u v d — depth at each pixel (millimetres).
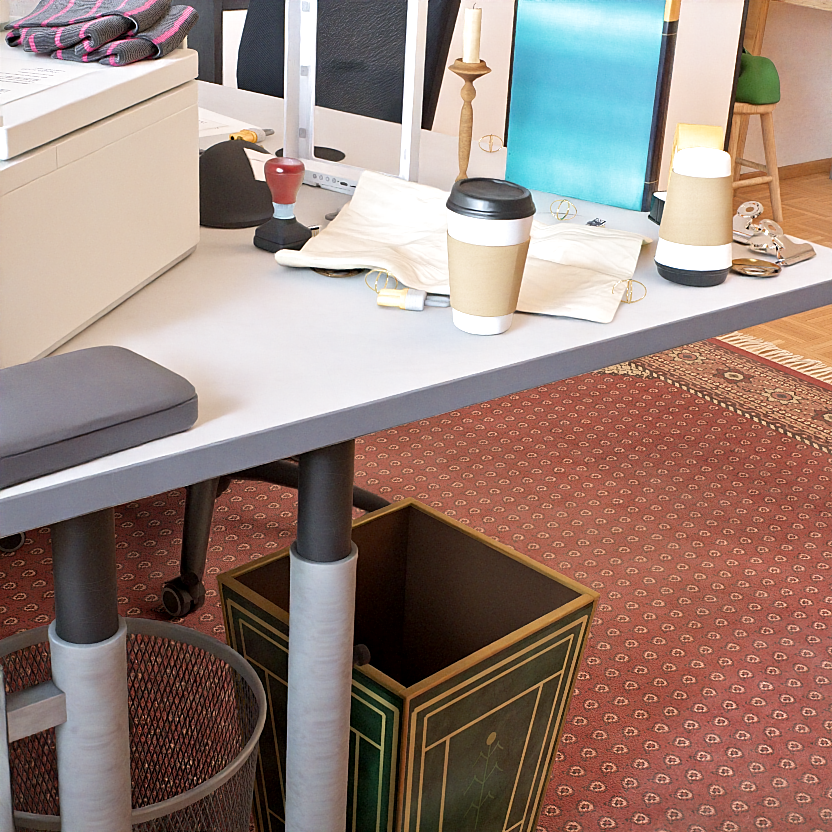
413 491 2474
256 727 1264
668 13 1332
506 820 1522
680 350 3174
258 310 1094
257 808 1562
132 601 2100
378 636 1641
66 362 893
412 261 1187
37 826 1148
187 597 2044
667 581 2237
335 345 1036
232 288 1138
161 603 2099
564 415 2810
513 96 1445
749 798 1761
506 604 1544
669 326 1120
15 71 1029
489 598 1560
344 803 1164
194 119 1154
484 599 1566
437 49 2042
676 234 1193
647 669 2009
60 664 950
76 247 987
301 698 1107
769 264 1262
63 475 824
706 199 1178
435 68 2056
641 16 1345
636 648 2057
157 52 1111
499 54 3215
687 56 3616
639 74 1364
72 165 963
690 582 2238
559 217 1378
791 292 1210
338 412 930
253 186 1293
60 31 1059
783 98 4580
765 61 4030
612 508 2455
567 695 1504
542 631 1409
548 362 1044
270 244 1223
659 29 1341
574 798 1743
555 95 1417
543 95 1424
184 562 2040
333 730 1119
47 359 901
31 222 920
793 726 1904
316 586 1063
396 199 1319
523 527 2375
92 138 985
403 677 1683
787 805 1753
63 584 929
